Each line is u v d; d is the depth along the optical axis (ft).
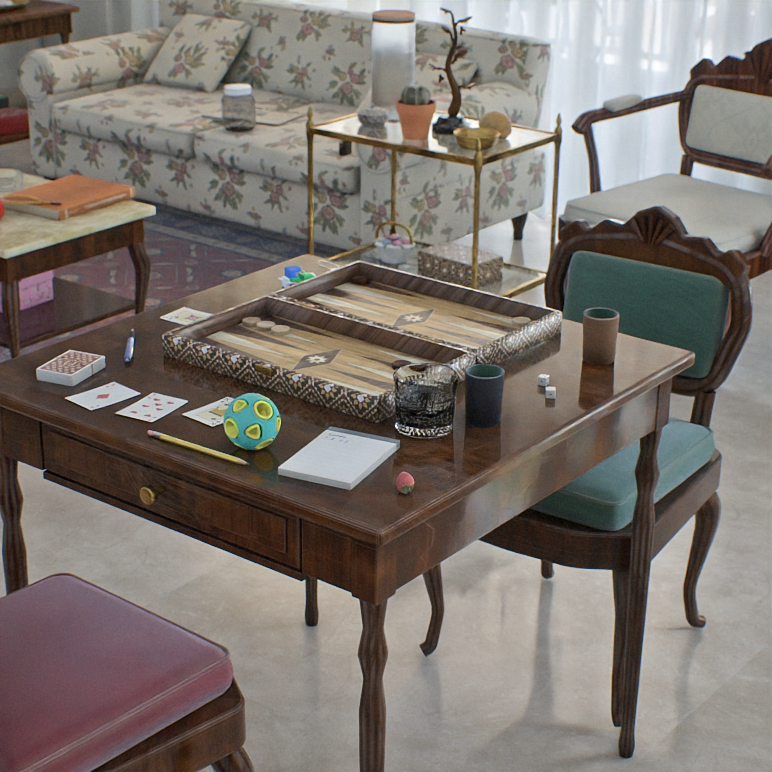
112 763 7.096
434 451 7.338
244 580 11.254
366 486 6.998
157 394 7.897
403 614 10.854
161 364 8.278
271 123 17.879
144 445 7.371
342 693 9.970
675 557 11.634
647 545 8.864
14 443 8.097
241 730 7.567
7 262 13.572
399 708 9.827
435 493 6.943
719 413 14.053
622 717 9.309
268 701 9.880
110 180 18.809
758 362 15.177
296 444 7.391
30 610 7.850
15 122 20.702
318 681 10.091
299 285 9.094
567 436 7.652
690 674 10.213
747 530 12.034
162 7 20.509
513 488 7.548
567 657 10.381
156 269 17.429
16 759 6.786
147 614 7.885
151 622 7.783
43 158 19.349
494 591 11.153
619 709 9.609
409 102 14.299
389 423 7.622
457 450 7.351
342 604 10.966
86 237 14.208
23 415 7.987
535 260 17.944
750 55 15.747
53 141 19.209
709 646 10.524
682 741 9.544
